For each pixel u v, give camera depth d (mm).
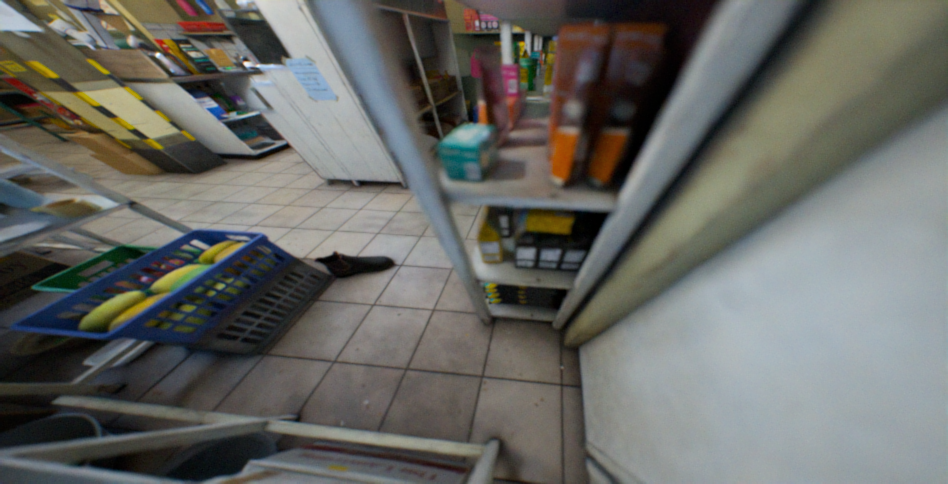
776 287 214
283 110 1469
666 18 330
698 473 279
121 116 1767
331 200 1829
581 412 785
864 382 153
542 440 729
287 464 541
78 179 713
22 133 3129
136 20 2877
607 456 548
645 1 418
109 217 1645
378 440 642
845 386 162
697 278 316
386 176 1880
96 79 1655
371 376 868
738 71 186
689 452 297
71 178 702
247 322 1033
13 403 800
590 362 760
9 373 872
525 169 440
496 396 820
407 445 634
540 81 1429
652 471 369
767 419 209
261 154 2468
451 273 1255
